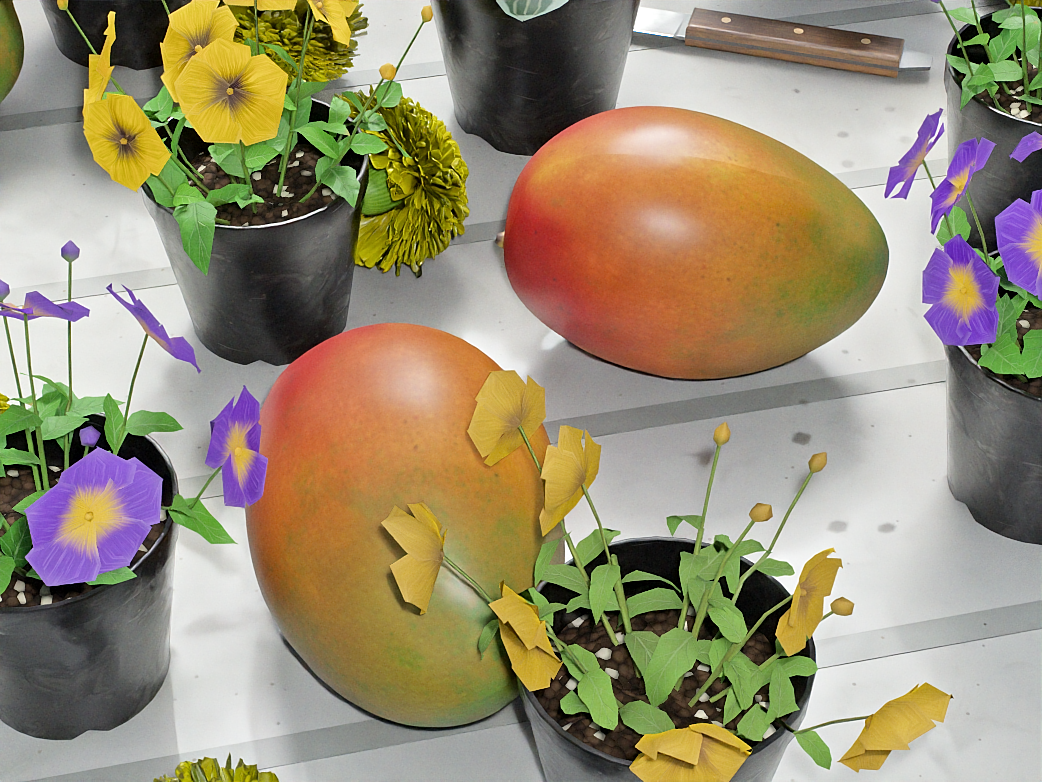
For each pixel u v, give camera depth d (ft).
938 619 2.288
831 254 2.376
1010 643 2.263
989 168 2.651
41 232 2.817
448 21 2.819
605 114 2.425
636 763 1.692
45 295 2.713
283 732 2.173
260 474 1.988
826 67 3.116
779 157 2.380
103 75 2.331
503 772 2.134
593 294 2.370
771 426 2.524
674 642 1.891
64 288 2.724
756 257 2.337
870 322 2.671
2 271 2.753
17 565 2.010
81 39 3.074
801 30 3.119
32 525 1.759
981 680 2.224
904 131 2.991
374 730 2.174
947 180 2.222
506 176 2.911
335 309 2.597
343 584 2.004
